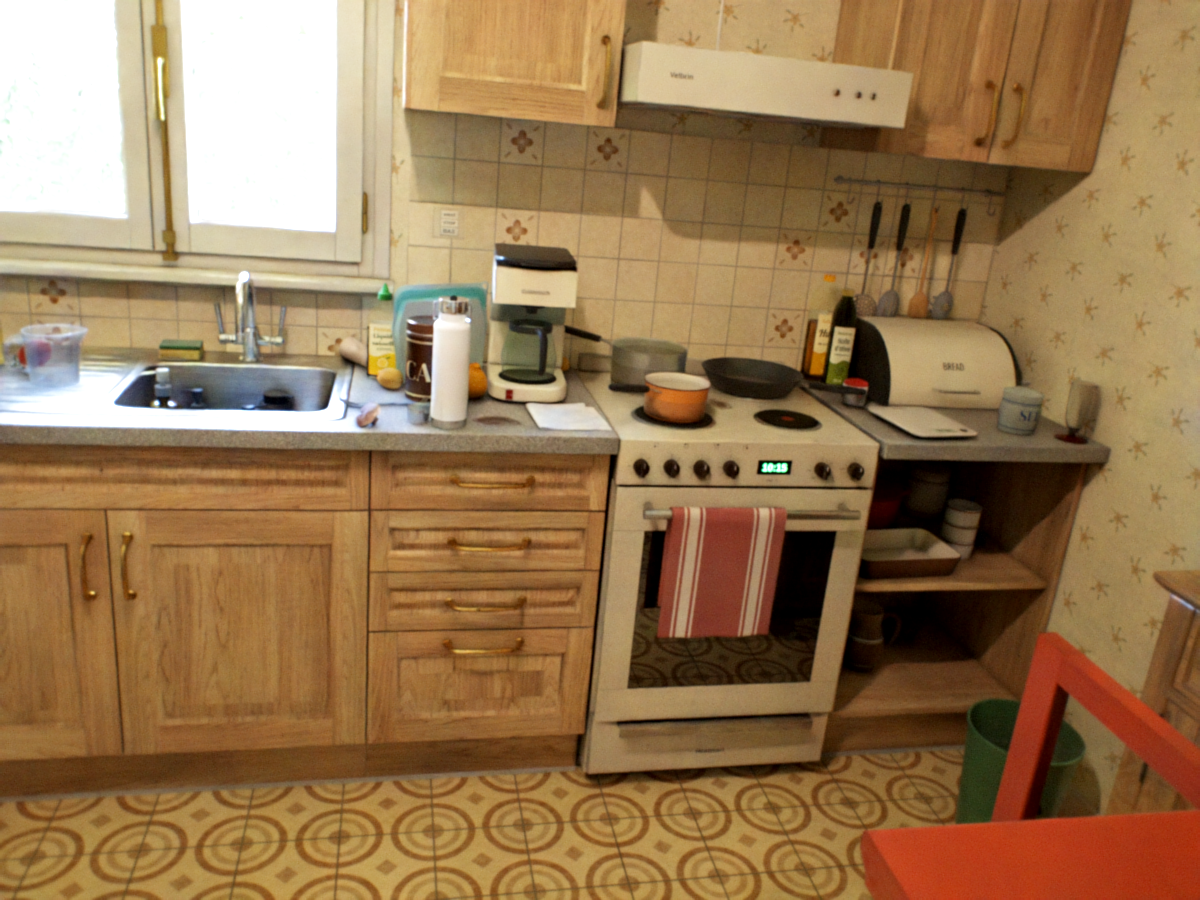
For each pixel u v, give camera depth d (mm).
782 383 2394
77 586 1921
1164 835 577
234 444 1856
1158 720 765
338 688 2109
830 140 2472
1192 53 2075
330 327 2426
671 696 2259
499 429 1992
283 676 2074
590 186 2446
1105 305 2312
